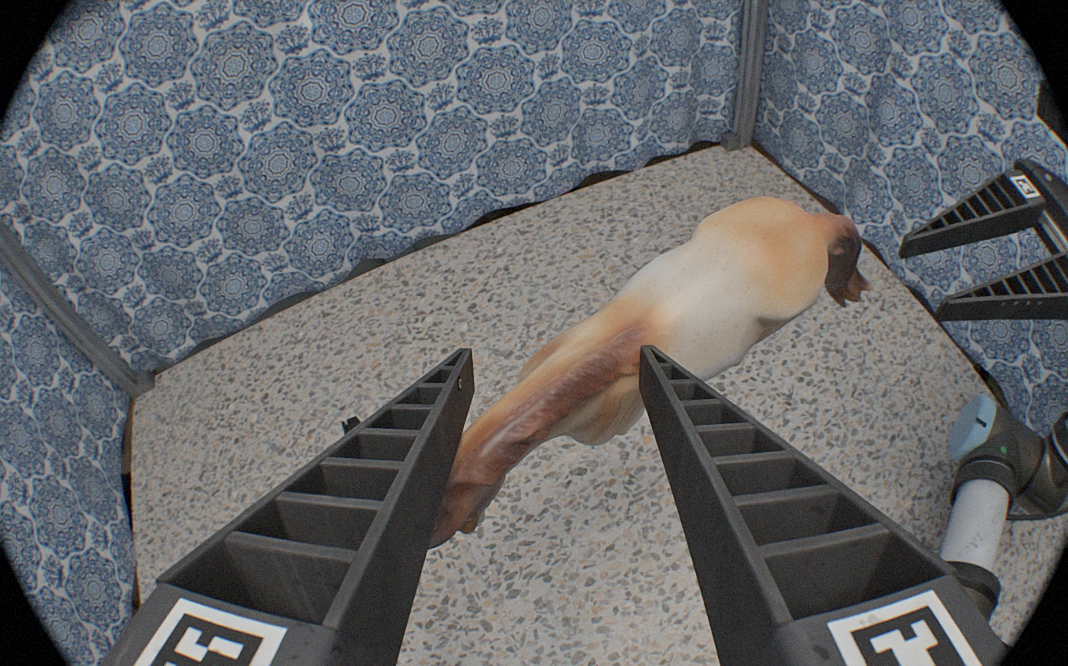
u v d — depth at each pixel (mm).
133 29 370
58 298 516
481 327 706
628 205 823
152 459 628
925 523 450
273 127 573
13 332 427
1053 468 279
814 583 63
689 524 93
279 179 624
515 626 469
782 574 62
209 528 556
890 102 540
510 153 765
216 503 579
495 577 504
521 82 669
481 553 522
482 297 738
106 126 433
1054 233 174
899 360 588
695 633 440
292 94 557
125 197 510
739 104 832
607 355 155
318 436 630
